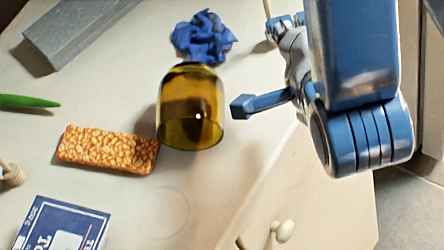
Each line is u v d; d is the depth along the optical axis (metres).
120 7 1.048
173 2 1.067
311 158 1.084
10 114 1.011
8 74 1.040
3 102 1.006
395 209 1.882
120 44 1.044
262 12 1.044
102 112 0.997
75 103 1.008
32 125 0.999
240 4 1.054
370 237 1.669
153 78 1.013
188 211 0.921
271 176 0.954
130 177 0.950
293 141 0.974
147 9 1.066
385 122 0.630
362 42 0.586
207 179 0.938
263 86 0.990
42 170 0.967
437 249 1.825
